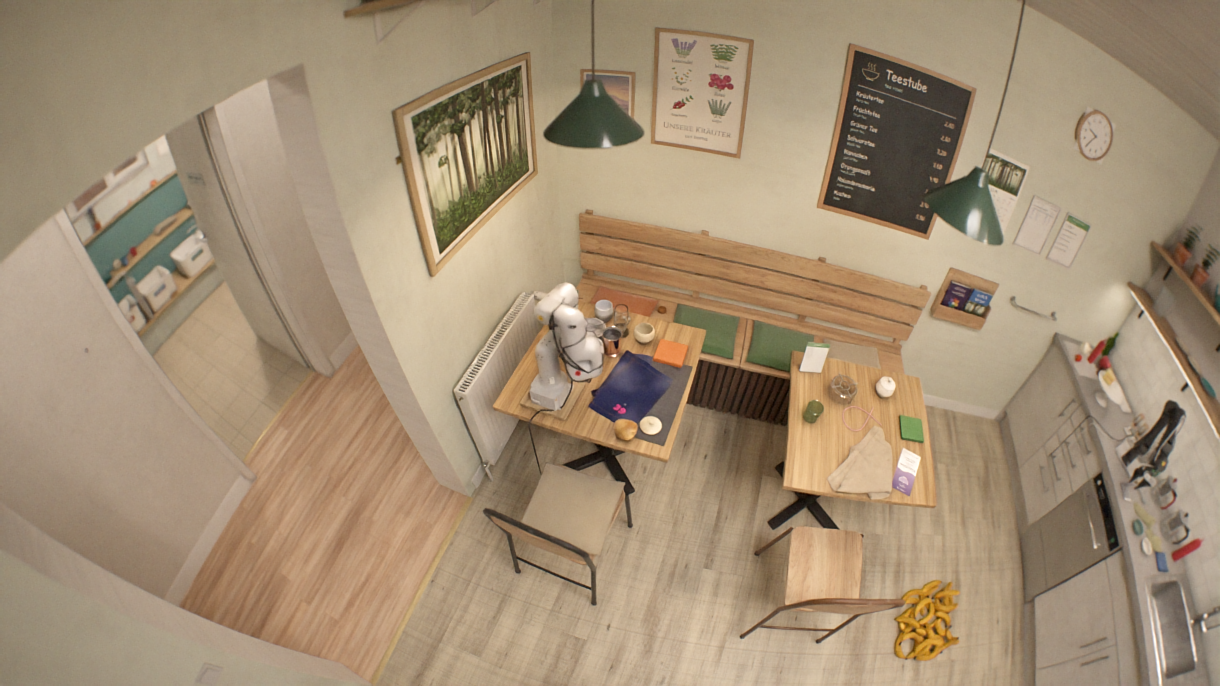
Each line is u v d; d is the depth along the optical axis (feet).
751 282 7.859
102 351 3.393
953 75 4.315
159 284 9.093
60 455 2.515
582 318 4.616
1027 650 3.676
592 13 3.353
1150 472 2.632
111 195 8.119
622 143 3.881
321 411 8.267
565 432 5.460
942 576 5.423
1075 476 4.348
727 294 8.210
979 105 4.383
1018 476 6.332
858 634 5.015
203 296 11.012
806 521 6.702
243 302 8.726
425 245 4.674
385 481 7.227
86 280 3.004
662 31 5.568
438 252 4.992
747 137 6.314
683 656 5.147
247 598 4.941
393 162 3.897
